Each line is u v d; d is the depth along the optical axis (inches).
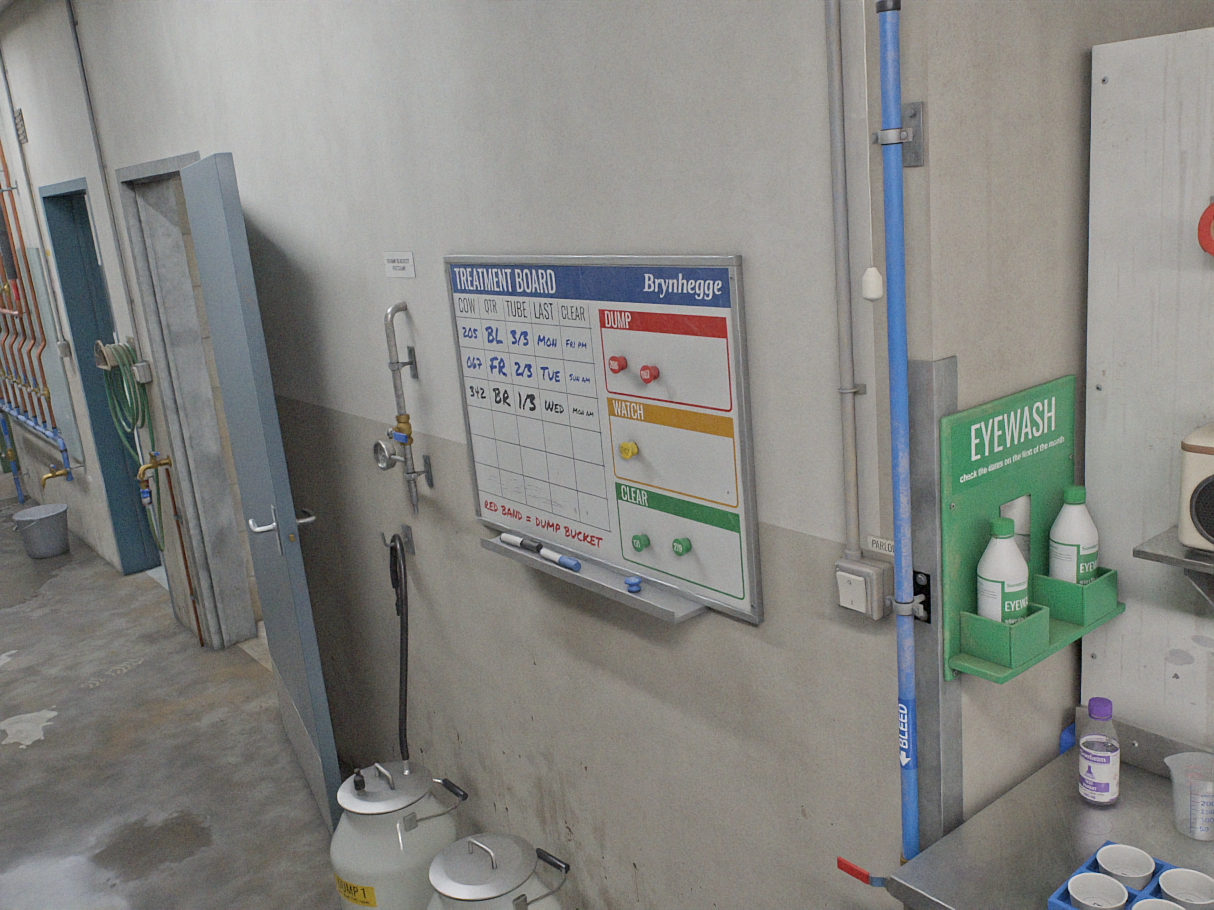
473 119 88.69
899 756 67.44
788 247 65.12
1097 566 66.23
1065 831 63.03
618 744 92.97
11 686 185.08
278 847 131.45
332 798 126.73
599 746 95.52
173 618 208.99
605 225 78.35
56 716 172.16
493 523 100.05
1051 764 69.80
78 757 158.29
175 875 127.87
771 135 64.18
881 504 63.97
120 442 232.37
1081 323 67.47
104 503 236.22
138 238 174.40
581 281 81.33
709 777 83.67
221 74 128.74
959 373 60.45
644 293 75.88
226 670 183.18
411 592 119.59
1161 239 61.47
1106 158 62.87
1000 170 60.07
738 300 68.68
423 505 112.28
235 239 110.75
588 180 78.71
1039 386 64.90
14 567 249.89
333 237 114.67
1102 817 63.97
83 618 213.57
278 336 133.44
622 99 73.82
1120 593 68.35
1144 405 64.41
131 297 181.75
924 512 61.42
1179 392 62.62
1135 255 62.82
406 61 94.90
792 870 78.27
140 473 183.41
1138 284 63.07
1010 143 60.28
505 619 103.87
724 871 84.94
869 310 61.43
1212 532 56.79
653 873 93.26
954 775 65.73
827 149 61.19
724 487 73.89
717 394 72.31
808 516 68.92
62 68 183.17
